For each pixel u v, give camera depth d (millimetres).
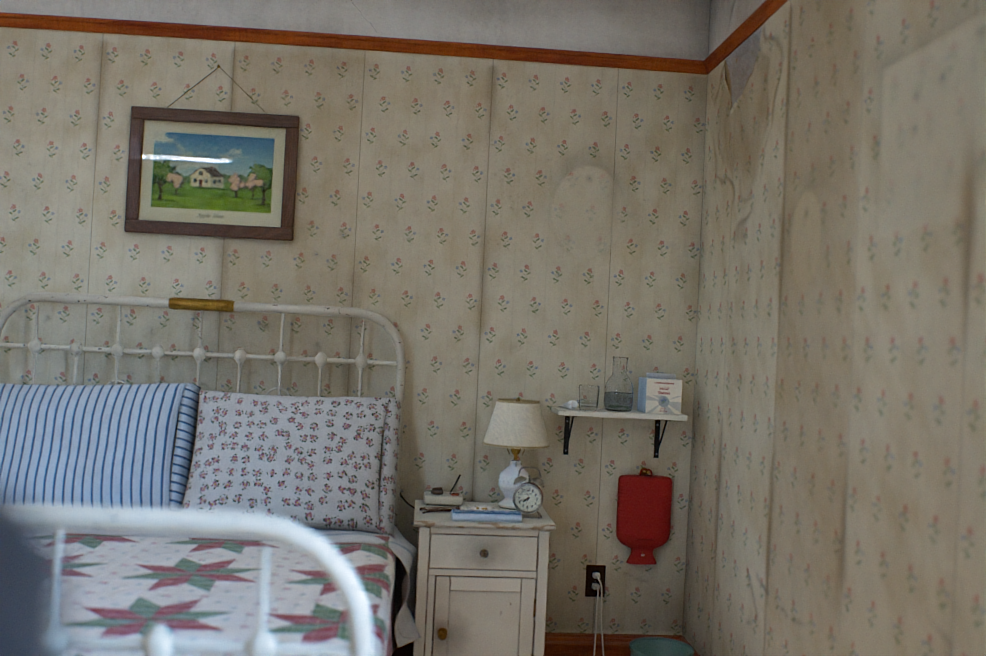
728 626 2924
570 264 3389
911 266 1931
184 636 1907
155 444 3013
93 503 2905
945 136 1823
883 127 2078
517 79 3383
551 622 3369
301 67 3323
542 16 3393
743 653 2781
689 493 3412
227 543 2756
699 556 3255
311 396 3312
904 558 1899
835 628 2190
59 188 3252
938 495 1788
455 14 3368
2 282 3233
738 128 3066
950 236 1791
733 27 3163
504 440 3121
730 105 3155
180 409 3121
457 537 2926
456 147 3363
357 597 1280
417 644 2908
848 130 2254
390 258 3339
